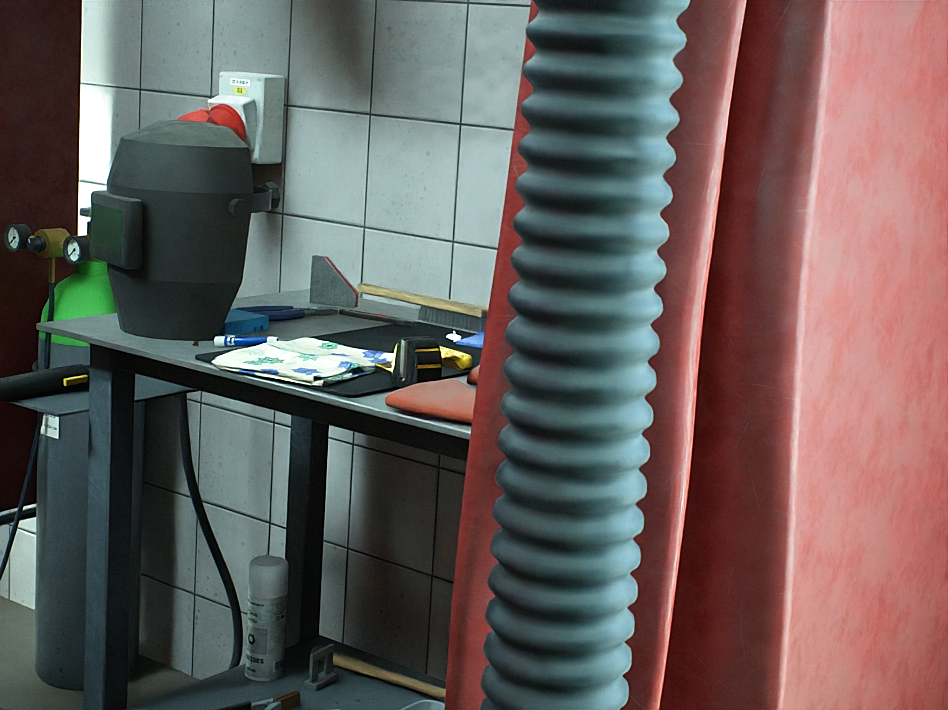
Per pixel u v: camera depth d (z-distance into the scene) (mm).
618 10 775
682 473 1091
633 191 792
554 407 817
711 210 1063
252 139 2837
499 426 1022
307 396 2022
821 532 1447
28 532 3485
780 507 1153
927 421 1618
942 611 1756
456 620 1042
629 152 787
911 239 1501
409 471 2790
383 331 2431
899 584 1633
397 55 2698
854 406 1459
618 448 825
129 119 3130
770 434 1140
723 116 1052
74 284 2992
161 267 2244
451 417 1892
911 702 1725
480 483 1029
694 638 1198
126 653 2460
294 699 2518
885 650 1633
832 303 1381
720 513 1168
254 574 2584
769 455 1144
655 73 785
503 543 851
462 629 1043
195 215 2231
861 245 1410
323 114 2816
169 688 3141
